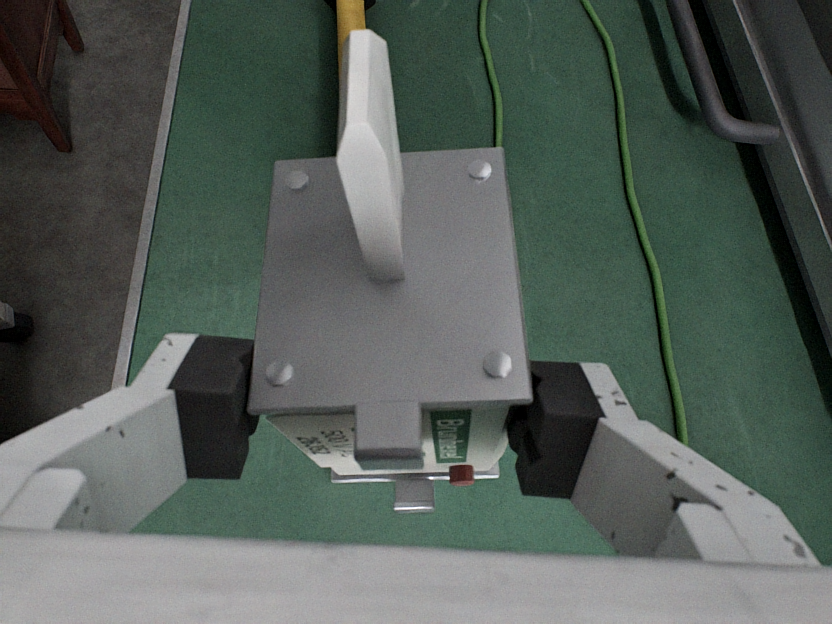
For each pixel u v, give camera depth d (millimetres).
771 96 329
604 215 312
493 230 97
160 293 246
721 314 299
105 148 1181
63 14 1170
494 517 234
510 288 92
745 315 302
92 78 1246
